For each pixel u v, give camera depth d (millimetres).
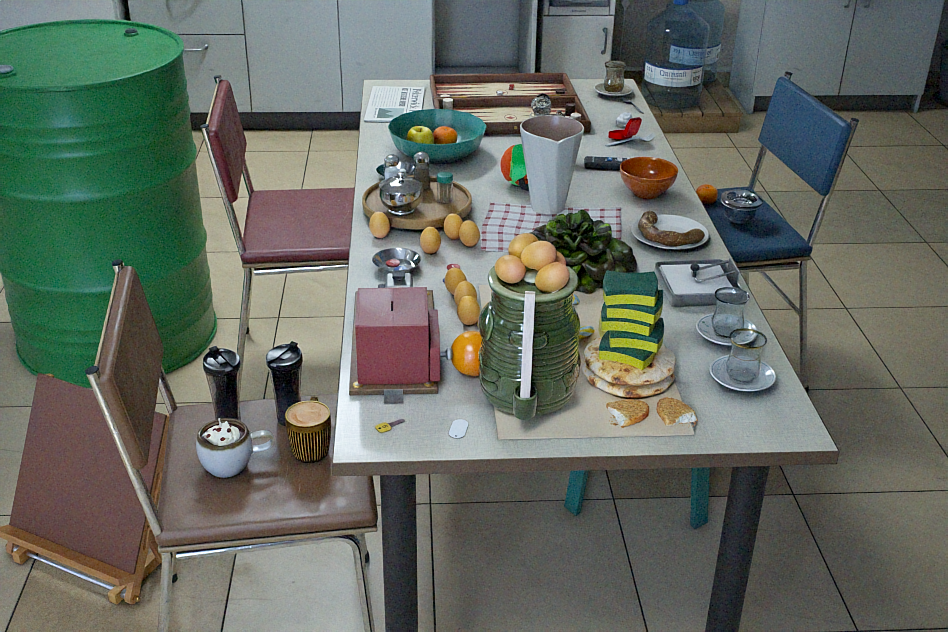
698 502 2668
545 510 2750
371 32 4656
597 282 2211
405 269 2214
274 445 2177
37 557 2554
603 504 2773
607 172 2700
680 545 2649
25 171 2852
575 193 2592
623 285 1826
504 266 1731
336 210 3099
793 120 3028
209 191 4343
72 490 2494
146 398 1981
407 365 1865
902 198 4380
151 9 4556
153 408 2016
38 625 2405
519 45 5246
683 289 2159
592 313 2112
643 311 1821
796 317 3576
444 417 1823
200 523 1980
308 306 3591
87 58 2949
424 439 1771
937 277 3822
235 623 2416
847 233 4106
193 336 3293
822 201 2905
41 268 2998
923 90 5138
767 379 1911
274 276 3760
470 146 2691
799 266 2999
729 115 4917
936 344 3447
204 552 1999
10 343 3374
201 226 3262
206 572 2549
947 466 2925
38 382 2532
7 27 4462
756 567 2589
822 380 3265
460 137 2835
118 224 2960
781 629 2425
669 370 1875
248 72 4733
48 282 3017
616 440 1776
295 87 4758
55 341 3114
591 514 2740
